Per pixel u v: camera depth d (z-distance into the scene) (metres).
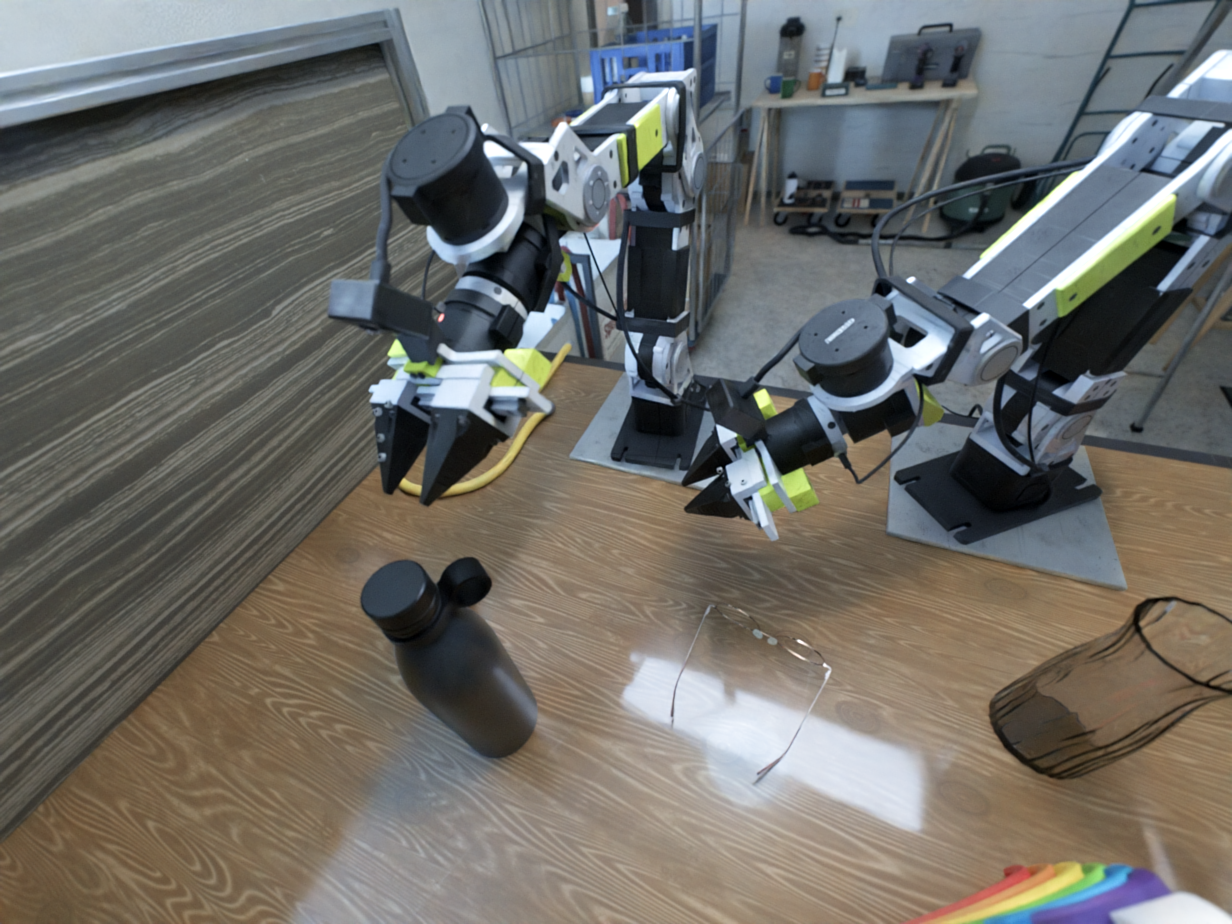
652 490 0.729
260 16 1.139
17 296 0.426
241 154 0.555
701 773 0.470
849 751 0.469
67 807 0.514
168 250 0.514
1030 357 0.521
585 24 2.382
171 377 0.541
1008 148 2.806
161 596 0.580
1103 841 0.405
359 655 0.597
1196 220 0.384
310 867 0.454
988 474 0.605
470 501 0.756
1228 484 0.625
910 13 2.914
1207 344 2.106
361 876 0.445
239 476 0.632
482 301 0.340
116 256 0.479
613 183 0.423
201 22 1.043
